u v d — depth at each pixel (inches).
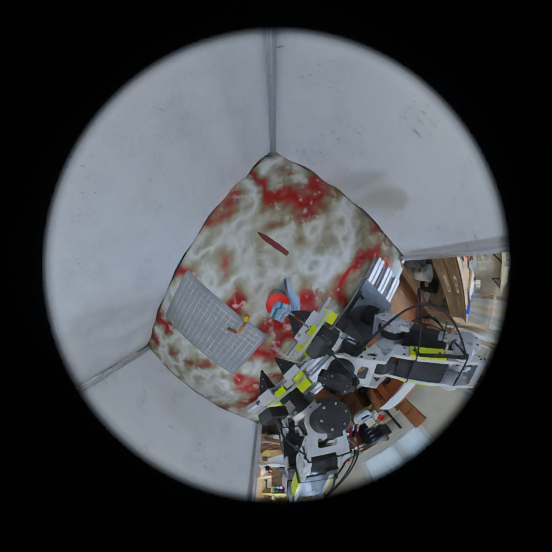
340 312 17.55
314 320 11.18
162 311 17.42
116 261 6.61
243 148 13.18
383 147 7.06
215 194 15.87
